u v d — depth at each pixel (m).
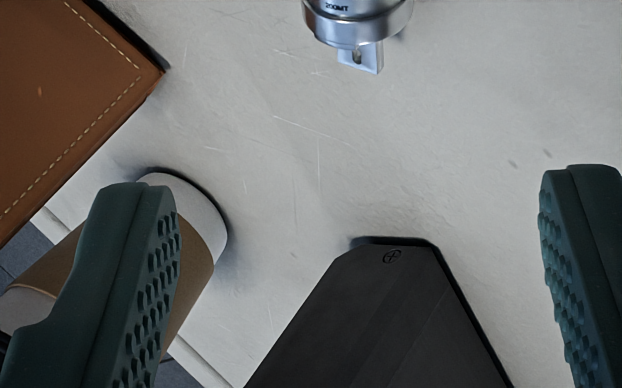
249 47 0.326
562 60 0.263
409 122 0.310
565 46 0.259
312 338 0.331
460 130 0.301
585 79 0.263
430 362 0.341
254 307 0.446
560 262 0.142
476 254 0.337
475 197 0.318
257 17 0.314
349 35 0.256
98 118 0.335
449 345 0.349
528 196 0.305
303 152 0.349
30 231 2.440
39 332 0.128
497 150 0.298
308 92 0.326
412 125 0.310
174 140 0.387
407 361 0.332
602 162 0.279
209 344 0.497
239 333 0.471
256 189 0.380
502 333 0.360
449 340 0.349
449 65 0.285
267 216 0.389
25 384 0.120
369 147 0.328
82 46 0.341
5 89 0.324
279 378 0.323
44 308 0.351
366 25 0.253
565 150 0.284
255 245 0.409
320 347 0.325
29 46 0.333
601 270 0.132
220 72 0.343
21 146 0.320
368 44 0.271
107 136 0.360
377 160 0.331
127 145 0.408
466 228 0.330
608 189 0.147
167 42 0.347
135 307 0.135
